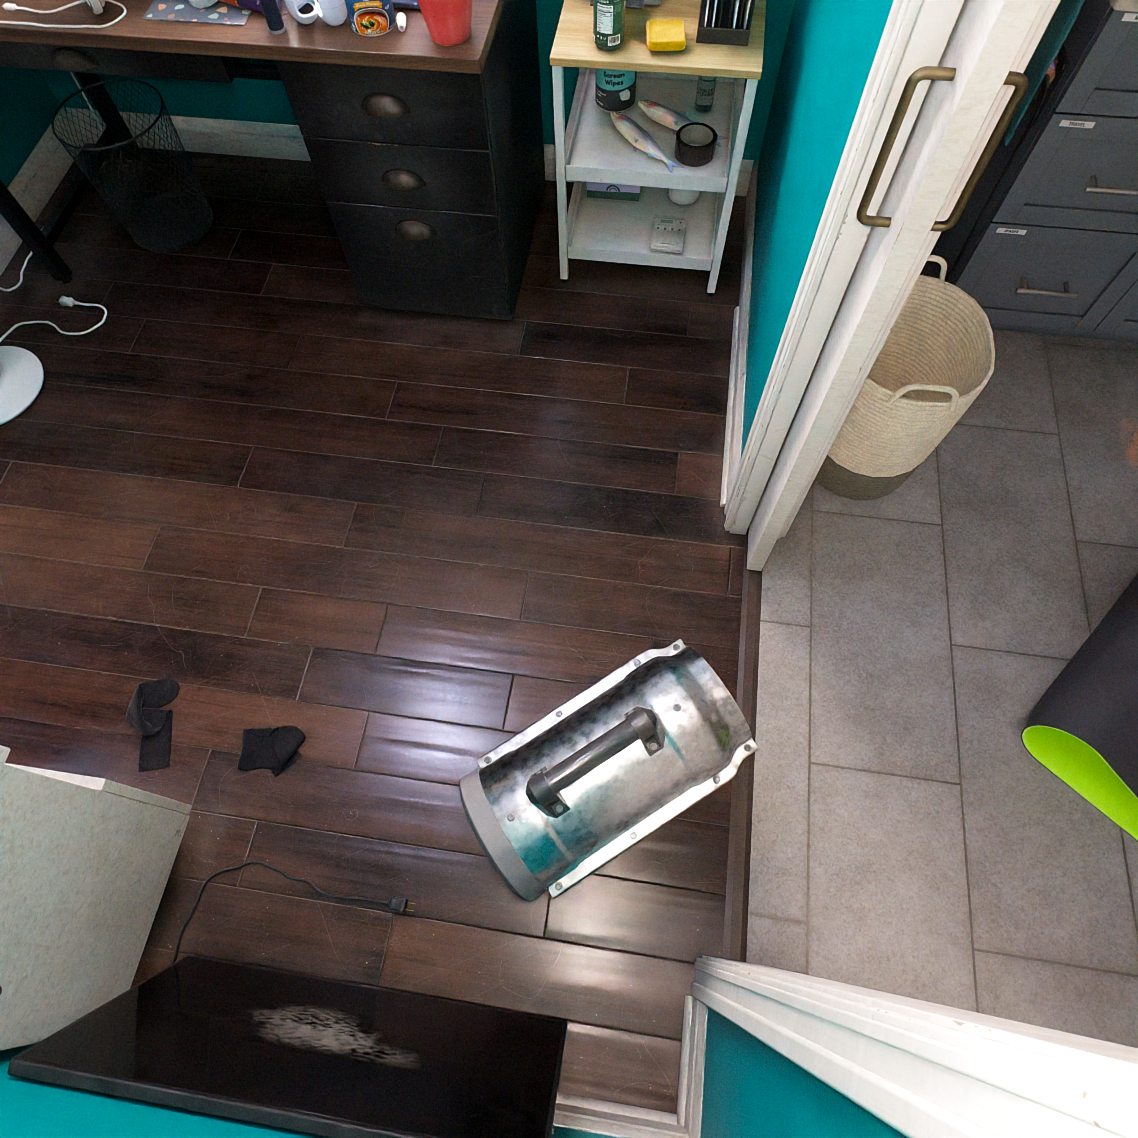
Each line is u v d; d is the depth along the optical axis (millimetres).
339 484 1877
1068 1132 318
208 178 2380
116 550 1811
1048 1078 334
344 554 1792
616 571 1755
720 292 2121
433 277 1943
